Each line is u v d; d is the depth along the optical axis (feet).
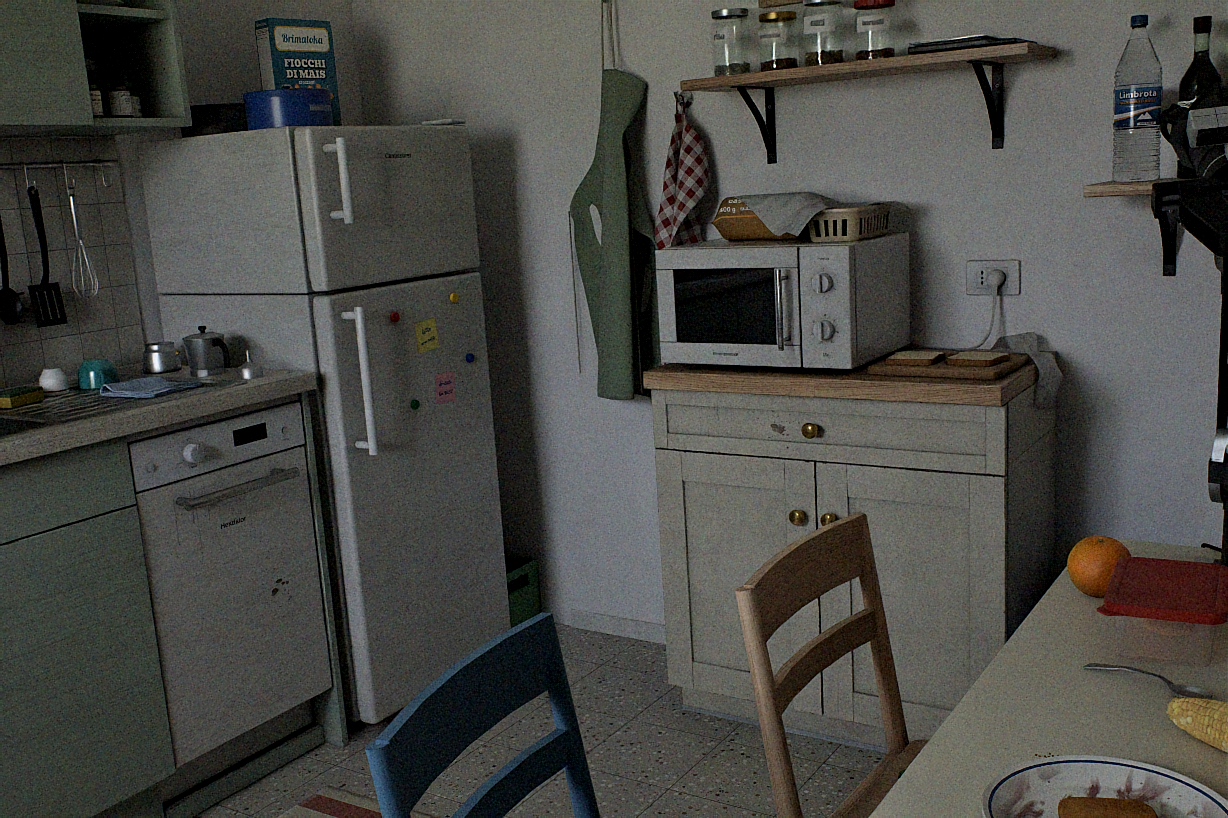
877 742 8.843
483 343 10.368
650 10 9.918
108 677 7.680
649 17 9.936
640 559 11.101
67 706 7.451
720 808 8.211
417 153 9.551
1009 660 4.356
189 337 8.970
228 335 9.518
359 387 9.162
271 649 8.819
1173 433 8.375
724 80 8.898
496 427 11.729
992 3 8.456
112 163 9.429
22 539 7.150
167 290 9.819
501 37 10.778
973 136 8.709
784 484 8.593
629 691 10.154
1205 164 3.704
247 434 8.504
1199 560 5.088
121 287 9.709
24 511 7.146
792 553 5.305
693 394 8.855
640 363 10.293
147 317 9.957
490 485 10.556
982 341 8.738
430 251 9.741
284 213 8.899
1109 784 3.427
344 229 8.942
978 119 8.666
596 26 10.226
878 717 8.557
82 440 7.324
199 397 8.062
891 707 5.845
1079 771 3.475
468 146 10.060
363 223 9.101
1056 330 8.665
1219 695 3.978
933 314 9.134
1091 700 4.003
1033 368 8.139
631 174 10.140
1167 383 8.331
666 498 9.171
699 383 8.693
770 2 9.253
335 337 8.927
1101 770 3.467
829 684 8.720
